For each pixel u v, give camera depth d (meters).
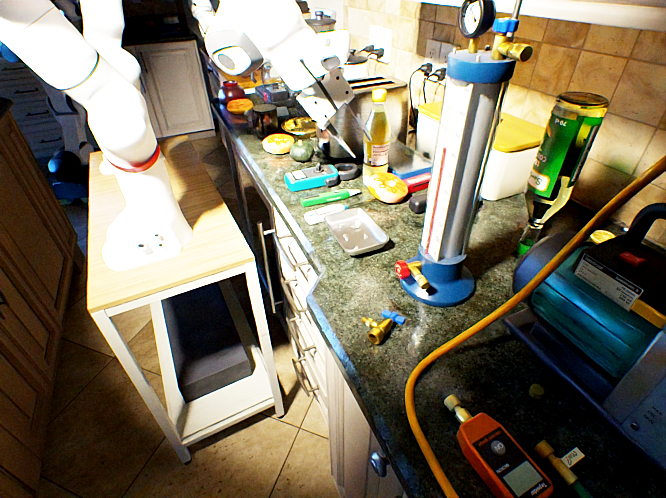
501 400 0.499
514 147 0.816
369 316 0.621
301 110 1.426
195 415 1.280
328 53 0.592
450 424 0.475
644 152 0.734
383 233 0.757
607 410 0.460
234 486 1.239
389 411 0.490
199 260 0.925
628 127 0.748
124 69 1.117
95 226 1.055
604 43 0.746
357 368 0.543
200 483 1.248
